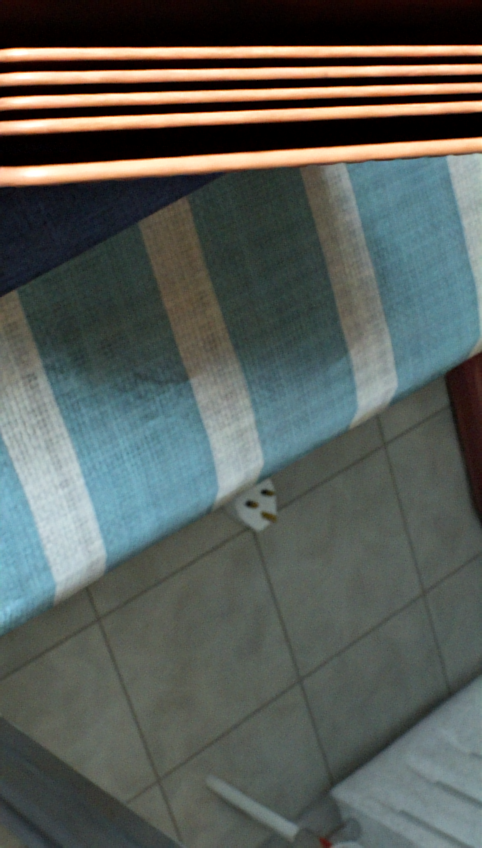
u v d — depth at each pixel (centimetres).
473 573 160.4
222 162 10.6
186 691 136.3
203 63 11.1
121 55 9.9
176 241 22.5
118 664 130.8
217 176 22.4
